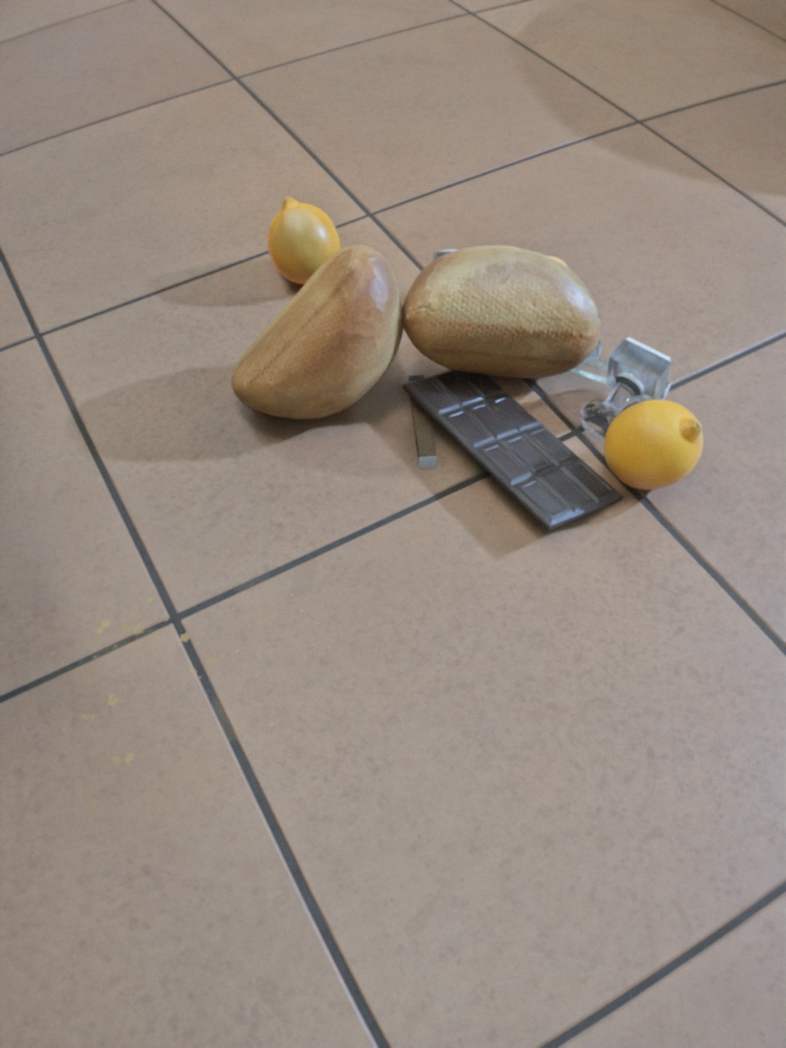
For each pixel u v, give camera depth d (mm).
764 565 581
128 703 544
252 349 651
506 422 649
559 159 874
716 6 1101
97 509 636
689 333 716
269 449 663
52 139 948
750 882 463
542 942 452
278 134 927
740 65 993
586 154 878
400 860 481
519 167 869
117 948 459
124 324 756
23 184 897
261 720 533
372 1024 434
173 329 749
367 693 540
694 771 502
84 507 638
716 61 999
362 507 626
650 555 591
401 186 858
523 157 880
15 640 574
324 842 488
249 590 589
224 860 485
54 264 811
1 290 792
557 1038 425
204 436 674
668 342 711
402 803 499
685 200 826
